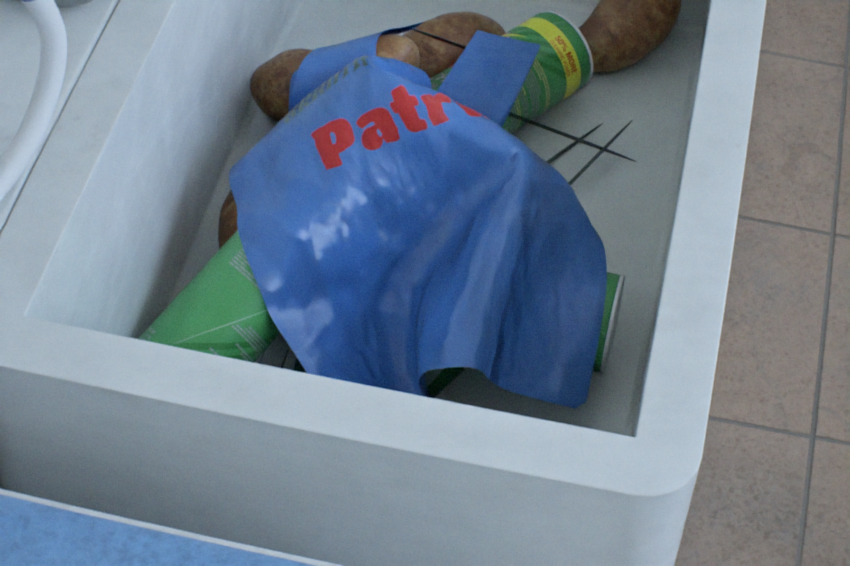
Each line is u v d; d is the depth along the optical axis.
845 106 2.257
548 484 0.905
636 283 1.279
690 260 0.999
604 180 1.344
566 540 0.939
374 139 1.164
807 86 2.278
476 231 1.150
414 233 1.186
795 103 2.256
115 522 0.862
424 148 1.166
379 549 0.984
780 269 2.072
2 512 0.854
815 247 2.096
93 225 1.050
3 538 0.843
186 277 1.268
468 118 1.169
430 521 0.953
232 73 1.308
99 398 0.937
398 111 1.161
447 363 1.110
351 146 1.163
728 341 1.999
